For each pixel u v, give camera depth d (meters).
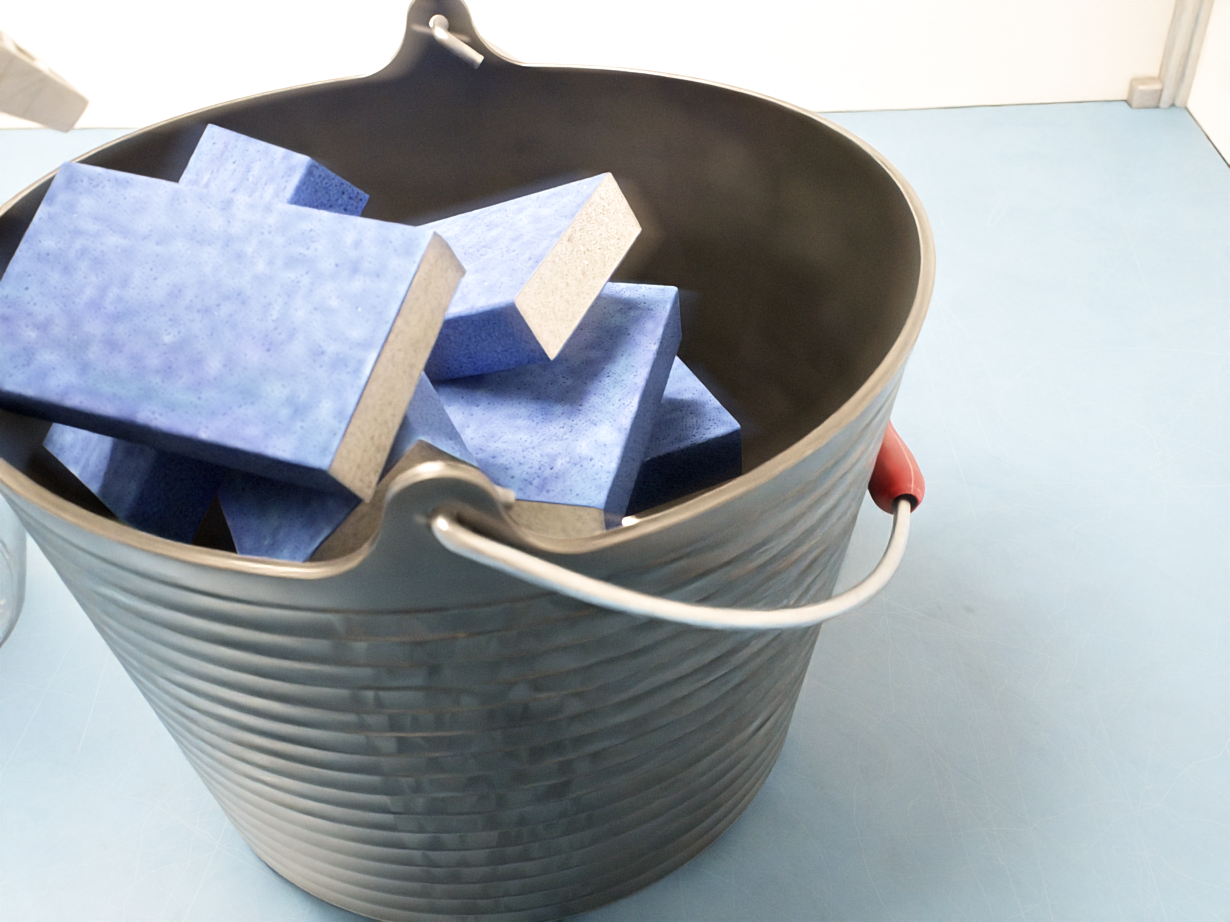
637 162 0.602
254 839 0.507
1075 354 0.800
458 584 0.343
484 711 0.390
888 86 1.066
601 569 0.353
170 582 0.361
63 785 0.576
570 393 0.462
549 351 0.437
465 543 0.324
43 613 0.659
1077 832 0.539
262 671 0.383
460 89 0.603
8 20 1.049
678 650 0.401
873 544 0.675
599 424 0.447
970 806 0.550
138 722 0.601
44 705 0.612
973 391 0.774
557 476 0.428
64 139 1.086
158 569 0.356
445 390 0.469
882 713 0.589
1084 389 0.772
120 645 0.427
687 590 0.380
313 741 0.408
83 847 0.551
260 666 0.381
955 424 0.751
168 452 0.427
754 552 0.389
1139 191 0.953
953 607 0.638
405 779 0.418
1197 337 0.808
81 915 0.526
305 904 0.525
